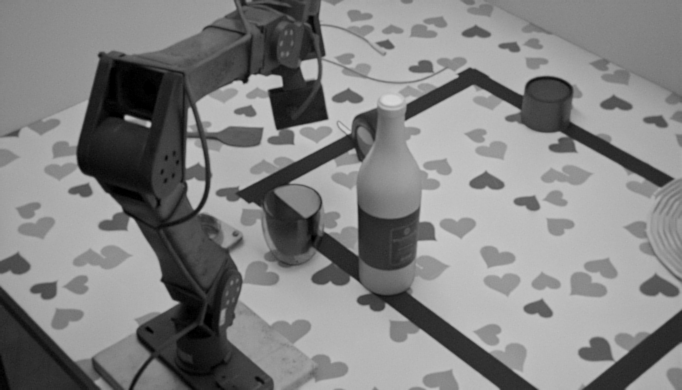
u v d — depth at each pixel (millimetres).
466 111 1825
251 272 1531
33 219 1622
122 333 1444
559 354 1409
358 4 2100
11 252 1567
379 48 1962
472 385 1370
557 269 1530
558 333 1437
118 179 1081
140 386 1350
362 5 2097
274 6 1300
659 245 1538
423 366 1395
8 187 1680
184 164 1109
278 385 1349
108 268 1540
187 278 1209
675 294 1491
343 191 1666
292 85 1371
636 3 1842
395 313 1467
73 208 1641
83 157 1087
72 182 1688
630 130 1780
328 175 1696
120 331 1446
